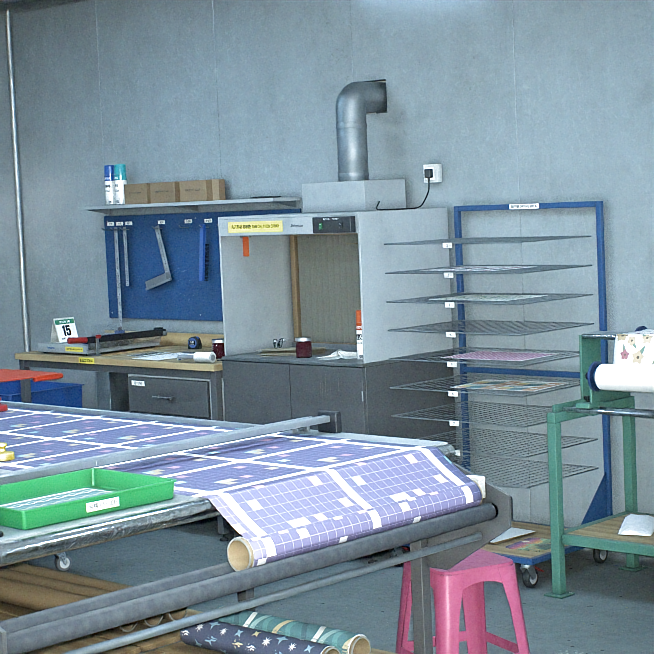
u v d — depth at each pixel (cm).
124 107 898.8
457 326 703.9
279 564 403.6
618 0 674.2
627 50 673.3
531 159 711.9
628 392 677.8
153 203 858.8
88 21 913.9
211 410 774.6
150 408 803.4
